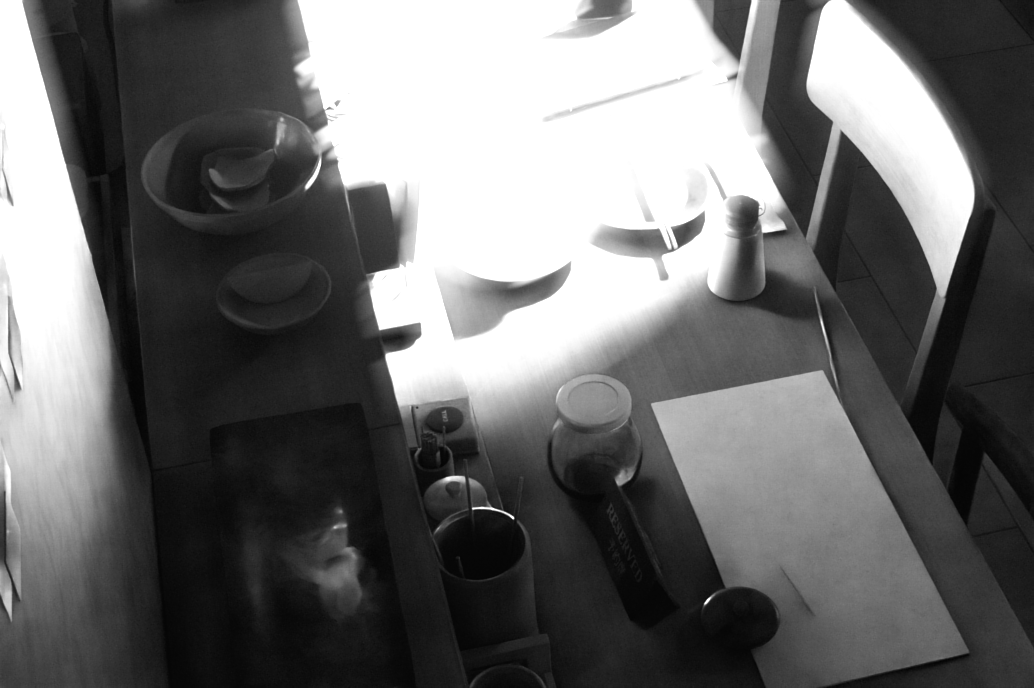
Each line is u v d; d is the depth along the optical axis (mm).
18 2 944
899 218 3070
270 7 1681
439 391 1692
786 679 1446
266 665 1072
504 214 1899
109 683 808
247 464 1203
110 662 825
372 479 1180
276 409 1259
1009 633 1472
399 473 1205
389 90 2138
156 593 1100
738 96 2532
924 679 1441
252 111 1451
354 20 2066
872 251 3005
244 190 1416
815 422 1670
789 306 1802
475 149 2036
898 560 1536
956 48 3469
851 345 1753
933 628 1477
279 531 1155
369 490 1175
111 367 1086
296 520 1161
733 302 1811
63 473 789
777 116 3320
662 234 1865
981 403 1750
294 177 1434
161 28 1662
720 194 1949
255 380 1283
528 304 1824
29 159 872
